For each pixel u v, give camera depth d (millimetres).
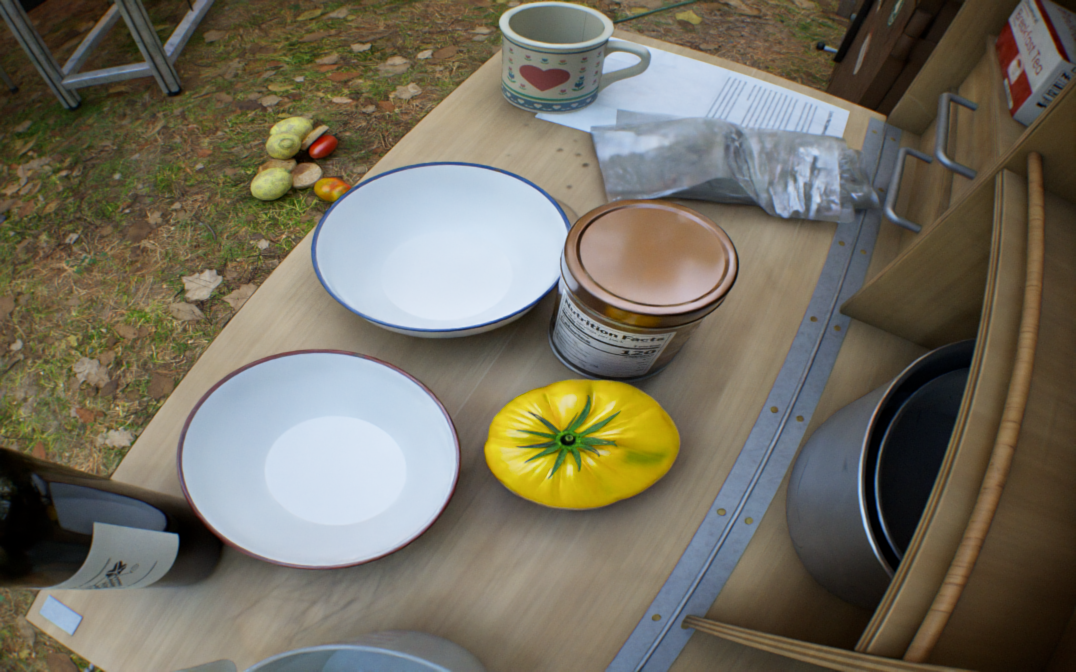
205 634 356
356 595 375
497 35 1630
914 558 187
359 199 450
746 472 413
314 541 376
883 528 304
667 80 578
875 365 450
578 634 366
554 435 360
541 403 366
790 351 453
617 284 331
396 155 528
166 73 1429
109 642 347
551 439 362
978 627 172
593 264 336
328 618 367
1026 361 196
